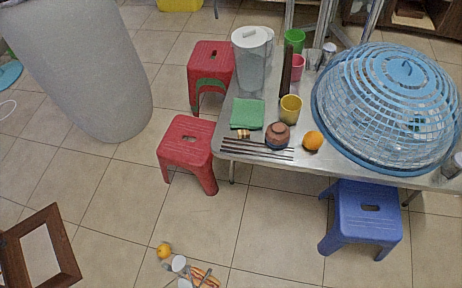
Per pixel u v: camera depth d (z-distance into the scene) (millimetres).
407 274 1025
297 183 1307
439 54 1787
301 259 1106
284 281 1061
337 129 843
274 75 1093
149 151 1470
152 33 2119
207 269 1108
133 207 1289
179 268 1100
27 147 1546
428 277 1005
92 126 1305
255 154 882
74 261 1132
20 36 841
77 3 872
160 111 1631
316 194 1267
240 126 942
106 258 1152
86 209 1294
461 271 995
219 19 2162
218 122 974
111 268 1126
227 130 951
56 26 860
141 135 1537
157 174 1386
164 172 1261
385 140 879
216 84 1356
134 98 1329
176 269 1097
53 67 967
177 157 1140
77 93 1102
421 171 788
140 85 1351
